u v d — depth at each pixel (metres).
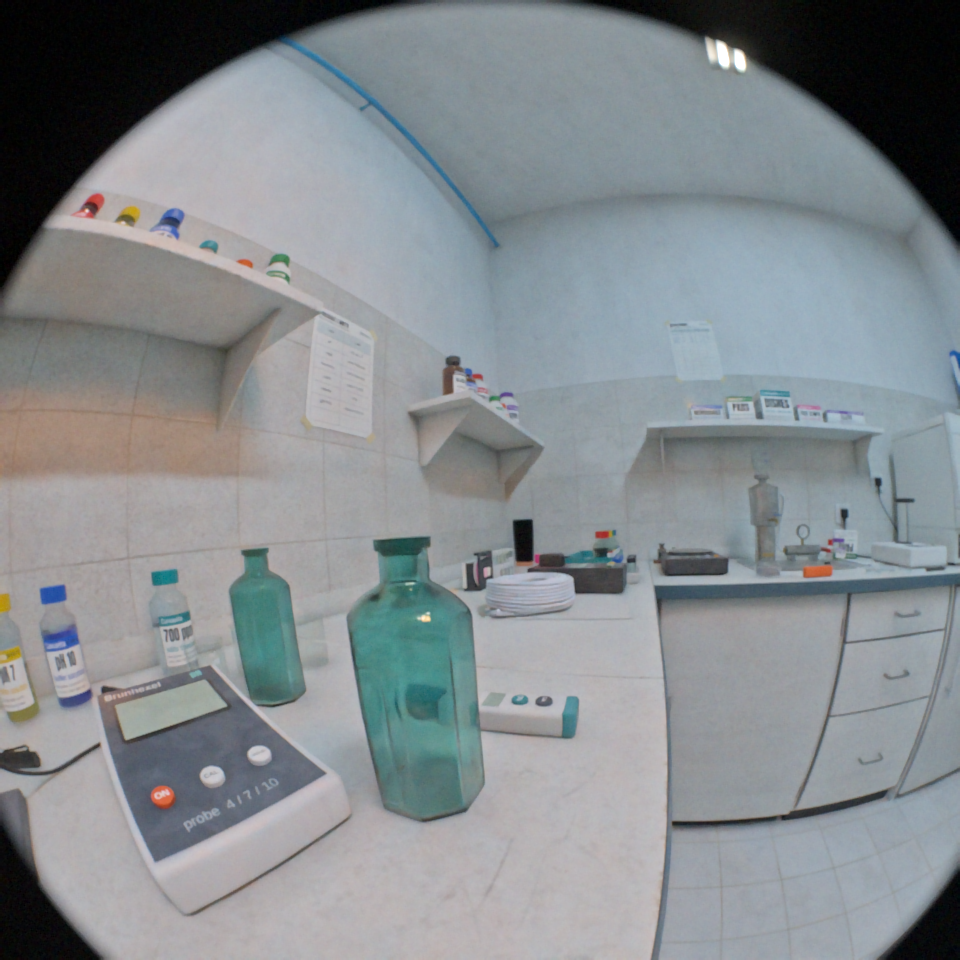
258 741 0.162
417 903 0.105
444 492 1.155
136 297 0.212
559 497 1.551
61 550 0.221
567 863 0.127
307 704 0.303
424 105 0.609
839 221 0.657
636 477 1.413
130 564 0.329
